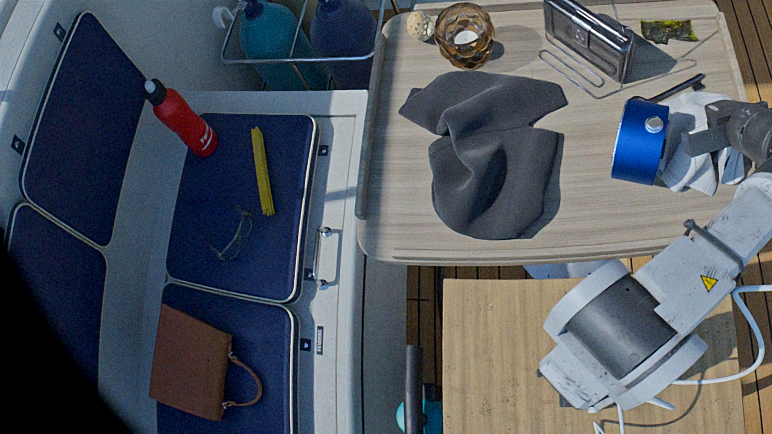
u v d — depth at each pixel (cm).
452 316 67.4
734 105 65.5
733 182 72.6
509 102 80.4
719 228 36.7
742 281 124.8
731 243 35.7
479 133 78.2
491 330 66.2
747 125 55.4
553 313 32.2
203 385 60.7
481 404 58.7
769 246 130.5
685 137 59.3
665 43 89.6
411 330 118.4
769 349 111.6
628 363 28.7
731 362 61.5
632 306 30.9
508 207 70.7
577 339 31.6
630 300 31.3
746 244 35.9
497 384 60.8
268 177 95.4
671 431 55.4
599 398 31.2
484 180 71.8
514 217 68.9
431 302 123.4
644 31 89.9
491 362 63.0
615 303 31.0
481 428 56.3
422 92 83.5
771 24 178.7
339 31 127.2
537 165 74.1
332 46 127.7
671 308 30.4
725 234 36.3
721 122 60.4
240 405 62.6
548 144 77.0
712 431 54.7
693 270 33.1
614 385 31.0
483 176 71.9
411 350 71.0
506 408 58.4
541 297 69.5
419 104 81.5
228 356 68.2
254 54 127.6
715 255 34.6
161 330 62.8
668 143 75.8
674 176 72.5
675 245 34.5
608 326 30.1
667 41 89.9
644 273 32.2
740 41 174.6
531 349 64.4
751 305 120.2
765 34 176.1
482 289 70.2
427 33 88.0
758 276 125.2
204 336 66.8
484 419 57.2
